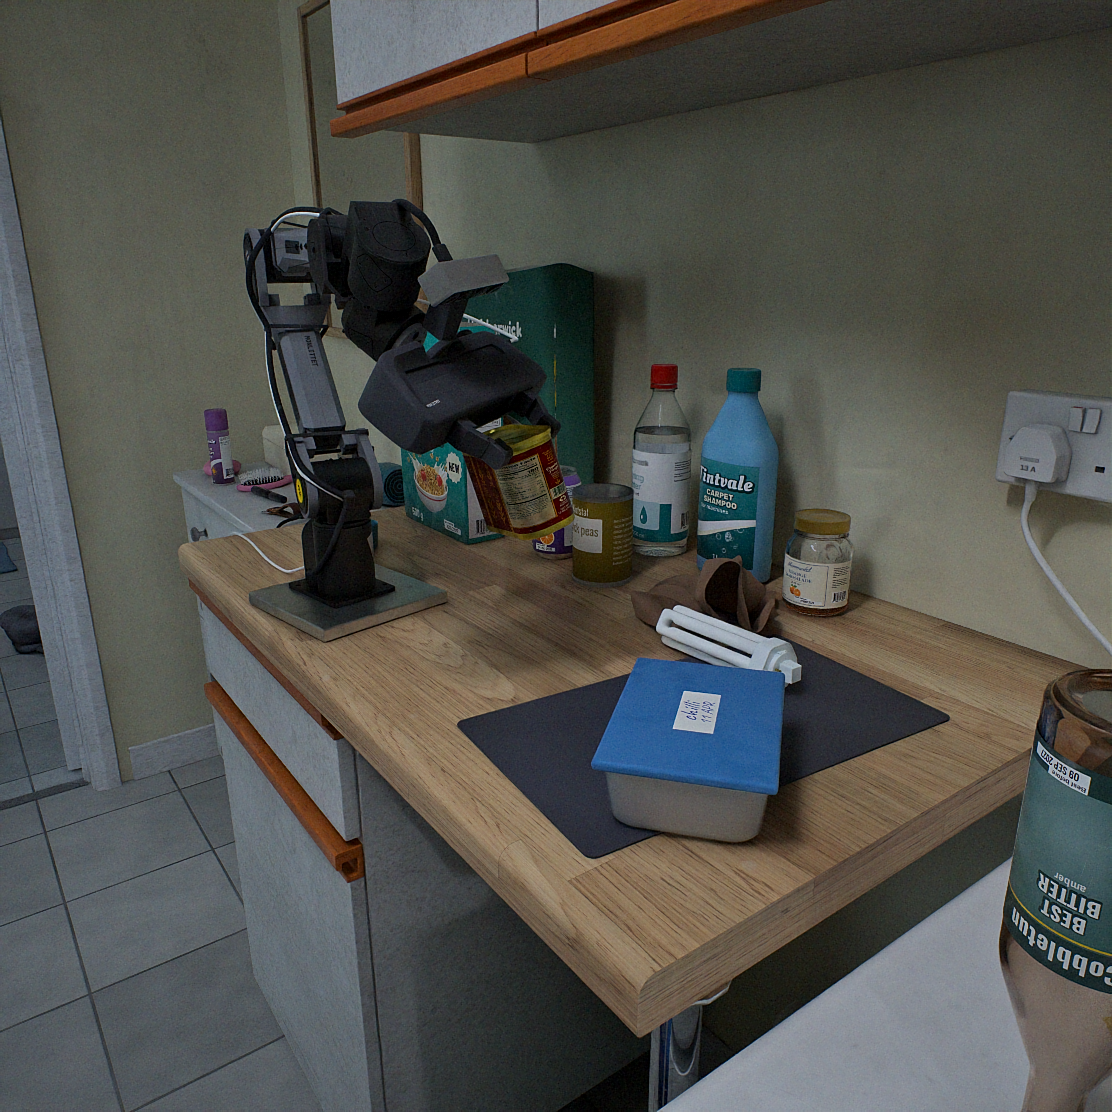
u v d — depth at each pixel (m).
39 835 2.093
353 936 0.959
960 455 0.903
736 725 0.620
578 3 0.776
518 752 0.693
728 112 1.062
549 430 0.728
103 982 1.659
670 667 0.711
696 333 1.172
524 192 1.423
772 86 0.957
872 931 1.116
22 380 1.949
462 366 0.746
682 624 0.859
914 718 0.742
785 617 0.962
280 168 2.164
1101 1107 0.466
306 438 0.967
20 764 2.394
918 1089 0.477
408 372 0.694
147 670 2.275
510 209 1.463
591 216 1.300
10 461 2.093
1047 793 0.364
